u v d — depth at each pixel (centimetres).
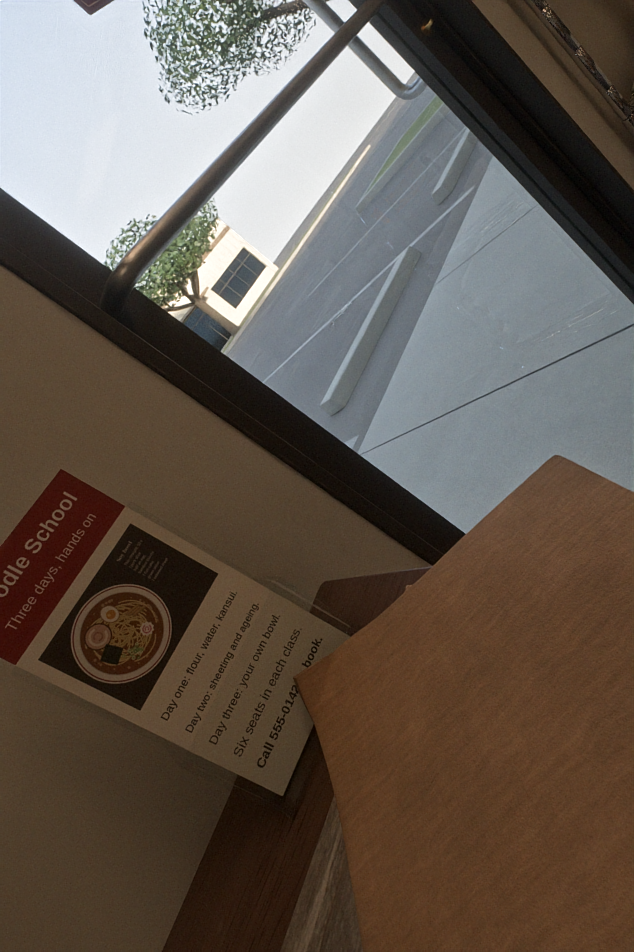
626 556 22.0
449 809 21.7
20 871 33.2
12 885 32.8
